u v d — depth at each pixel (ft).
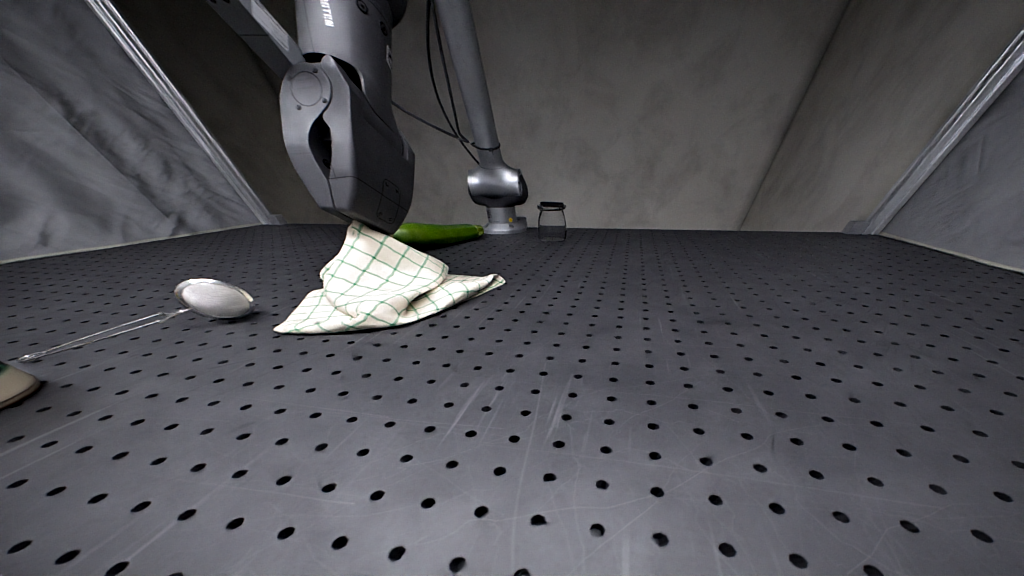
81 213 1.784
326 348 0.796
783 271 1.332
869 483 0.443
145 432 0.545
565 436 0.527
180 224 2.199
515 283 1.231
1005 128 1.428
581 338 0.828
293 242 1.987
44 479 0.463
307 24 0.712
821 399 0.603
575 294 1.117
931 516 0.401
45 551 0.375
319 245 1.899
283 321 0.942
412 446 0.511
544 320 0.929
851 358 0.729
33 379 0.651
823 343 0.792
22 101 1.568
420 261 1.072
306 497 0.433
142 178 2.006
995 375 0.665
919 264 1.403
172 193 2.145
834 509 0.410
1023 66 1.368
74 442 0.527
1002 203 1.383
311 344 0.815
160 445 0.519
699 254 1.605
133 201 1.969
